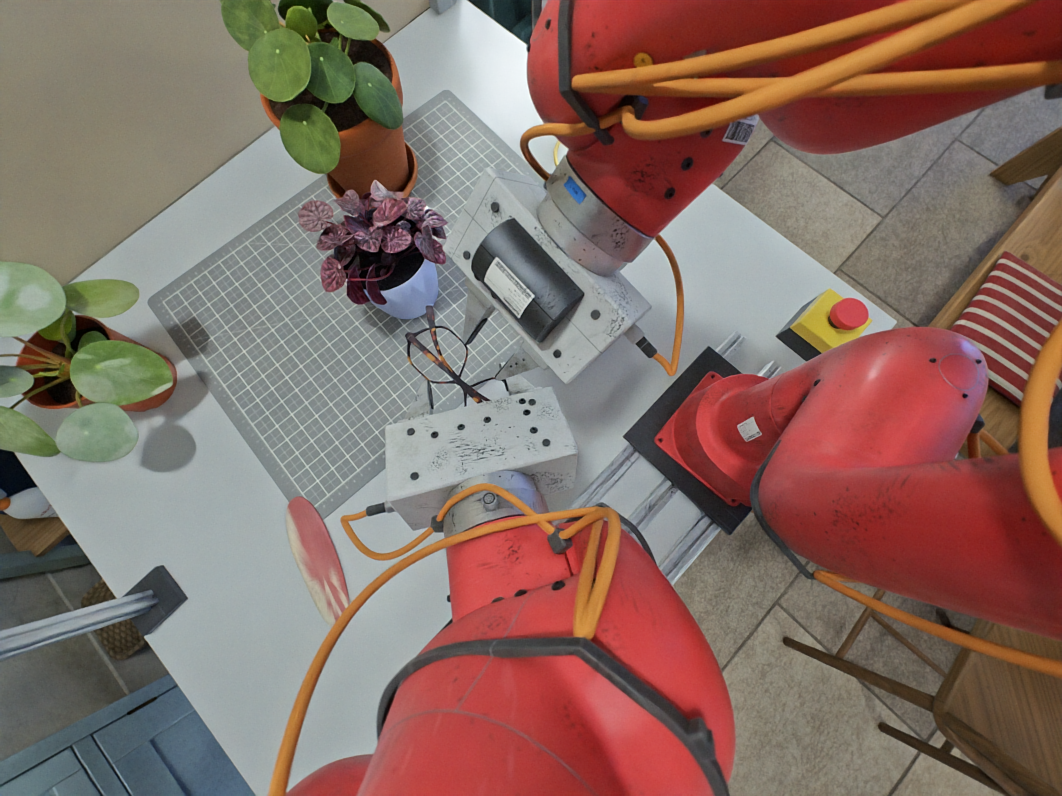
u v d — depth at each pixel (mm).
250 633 479
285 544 501
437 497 272
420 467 272
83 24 435
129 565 500
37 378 467
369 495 512
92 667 1085
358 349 553
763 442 348
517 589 210
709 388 430
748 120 185
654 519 497
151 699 716
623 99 169
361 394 538
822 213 1525
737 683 1189
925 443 207
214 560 499
